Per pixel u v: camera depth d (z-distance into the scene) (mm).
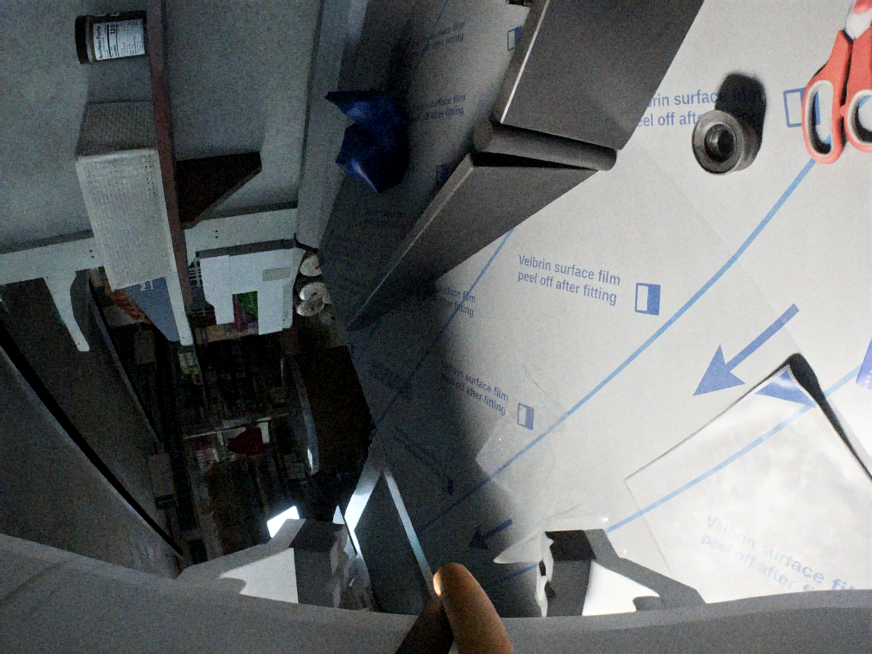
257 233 1375
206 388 12246
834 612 58
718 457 460
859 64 290
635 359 552
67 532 4122
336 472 5779
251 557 95
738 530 433
